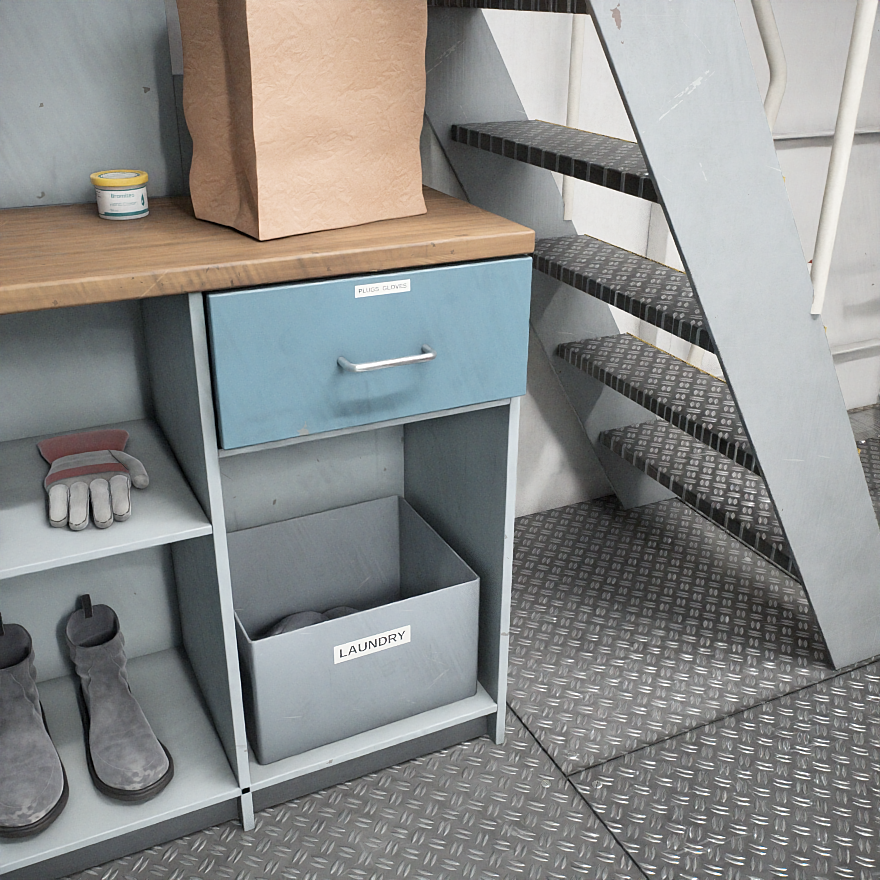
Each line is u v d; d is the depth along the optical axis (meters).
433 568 1.619
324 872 1.346
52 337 1.377
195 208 1.230
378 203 1.233
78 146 1.296
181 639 1.664
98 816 1.324
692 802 1.468
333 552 1.685
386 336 1.173
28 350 1.369
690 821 1.435
